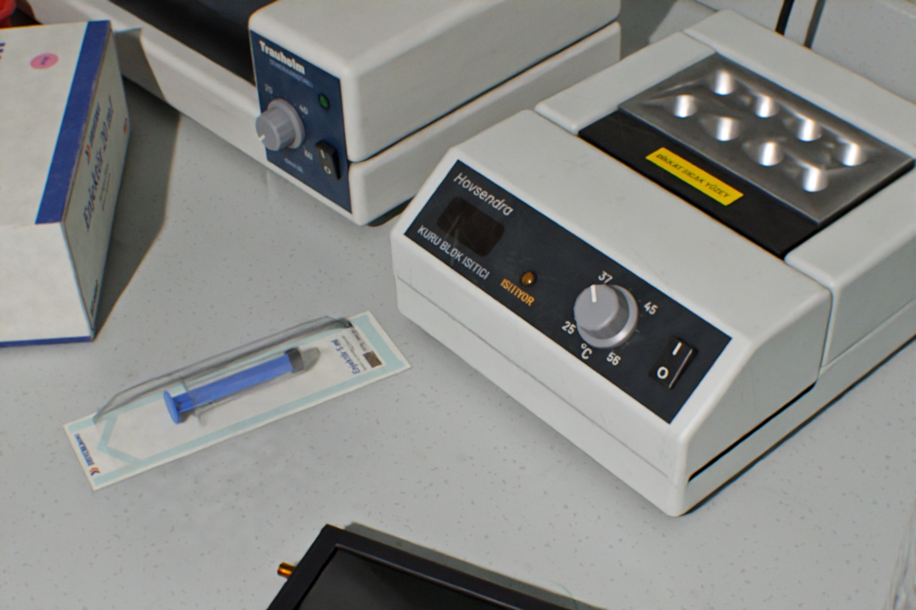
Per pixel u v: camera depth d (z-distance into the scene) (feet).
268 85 2.579
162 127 2.925
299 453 2.284
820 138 2.311
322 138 2.538
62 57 2.652
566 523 2.169
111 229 2.674
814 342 2.112
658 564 2.110
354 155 2.507
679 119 2.355
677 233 2.159
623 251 2.133
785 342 2.047
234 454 2.286
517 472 2.243
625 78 2.455
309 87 2.483
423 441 2.294
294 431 2.317
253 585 2.103
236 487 2.237
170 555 2.146
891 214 2.181
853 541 2.126
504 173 2.273
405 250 2.324
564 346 2.125
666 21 3.158
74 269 2.372
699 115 2.362
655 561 2.114
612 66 2.483
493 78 2.653
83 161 2.465
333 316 2.505
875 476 2.214
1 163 2.423
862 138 2.310
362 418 2.333
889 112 2.372
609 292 2.057
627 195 2.226
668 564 2.109
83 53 2.658
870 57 2.925
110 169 2.688
